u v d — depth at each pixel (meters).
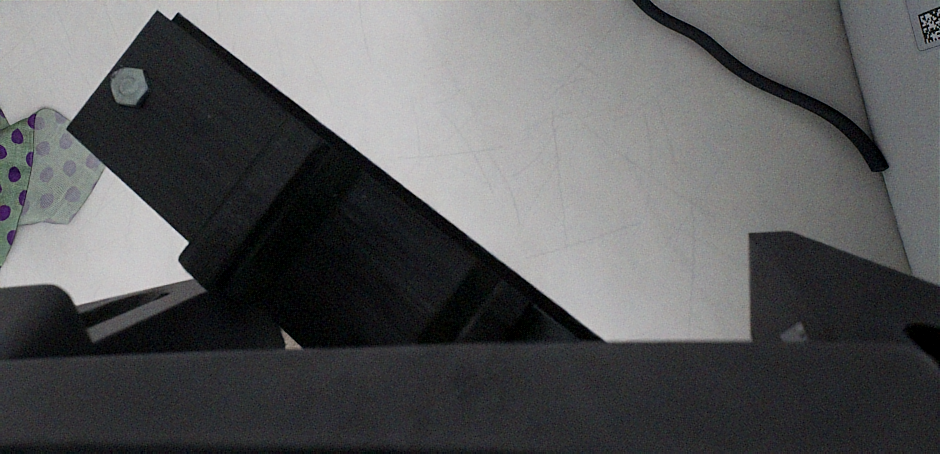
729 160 0.327
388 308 0.080
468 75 0.370
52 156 0.448
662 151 0.336
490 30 0.370
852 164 0.313
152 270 0.416
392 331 0.080
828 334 0.063
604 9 0.353
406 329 0.080
